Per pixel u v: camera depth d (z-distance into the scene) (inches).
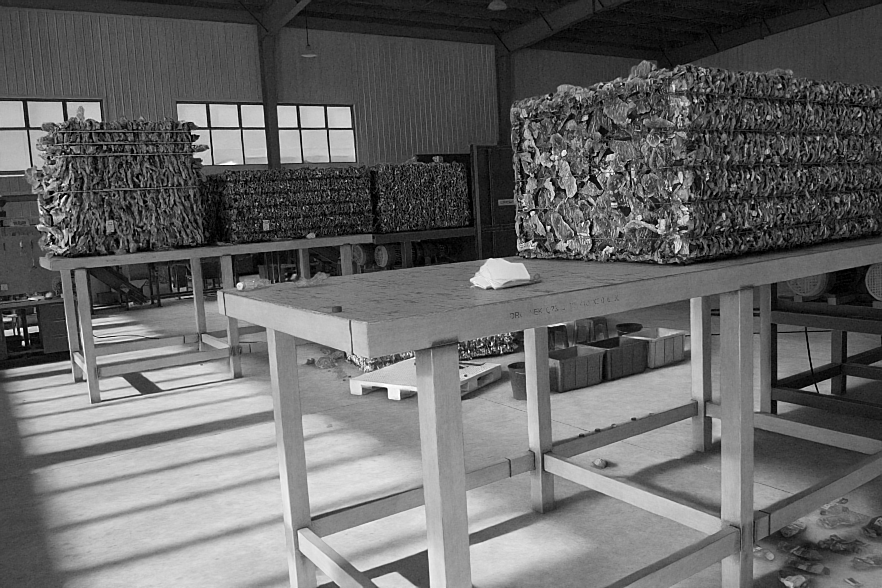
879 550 138.72
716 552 118.64
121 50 813.45
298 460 131.69
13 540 166.50
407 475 195.20
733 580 124.27
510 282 103.32
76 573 149.15
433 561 90.00
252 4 861.29
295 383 130.43
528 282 104.16
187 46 853.38
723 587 126.18
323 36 947.79
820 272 130.69
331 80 958.22
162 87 840.76
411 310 86.84
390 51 1003.99
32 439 247.04
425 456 88.64
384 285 116.62
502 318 90.25
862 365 236.90
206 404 281.88
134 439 241.14
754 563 137.59
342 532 162.59
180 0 839.43
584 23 1094.62
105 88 806.46
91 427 258.21
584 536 153.67
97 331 492.79
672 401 248.81
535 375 162.58
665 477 182.77
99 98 803.61
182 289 757.23
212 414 266.98
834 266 133.31
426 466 88.72
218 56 874.31
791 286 204.60
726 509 123.97
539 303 93.46
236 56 886.48
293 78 928.97
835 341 241.70
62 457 225.94
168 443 234.86
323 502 180.13
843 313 200.91
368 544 156.00
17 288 399.26
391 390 273.40
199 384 316.76
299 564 133.07
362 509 141.90
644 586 108.97
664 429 219.96
